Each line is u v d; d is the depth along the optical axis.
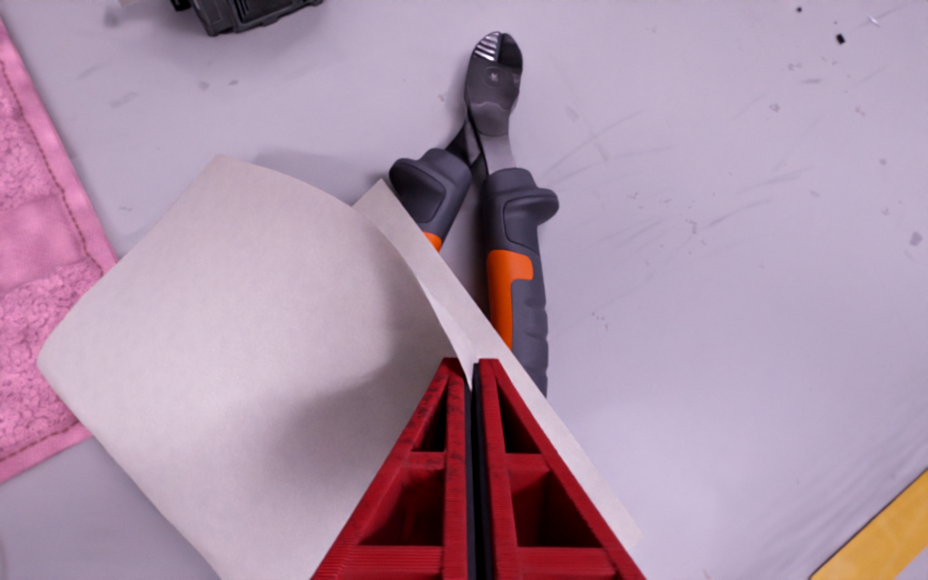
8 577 0.139
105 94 0.180
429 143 0.195
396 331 0.107
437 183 0.165
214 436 0.117
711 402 0.185
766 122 0.224
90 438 0.151
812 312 0.202
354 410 0.114
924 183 0.229
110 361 0.130
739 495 0.177
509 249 0.164
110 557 0.144
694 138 0.215
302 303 0.111
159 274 0.139
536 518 0.073
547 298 0.186
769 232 0.209
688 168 0.211
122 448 0.124
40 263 0.158
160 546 0.146
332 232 0.108
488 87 0.192
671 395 0.183
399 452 0.070
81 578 0.141
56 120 0.175
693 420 0.182
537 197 0.170
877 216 0.220
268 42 0.196
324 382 0.113
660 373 0.185
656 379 0.184
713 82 0.225
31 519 0.143
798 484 0.182
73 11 0.186
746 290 0.200
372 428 0.116
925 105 0.242
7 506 0.143
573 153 0.204
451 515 0.060
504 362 0.139
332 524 0.117
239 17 0.189
